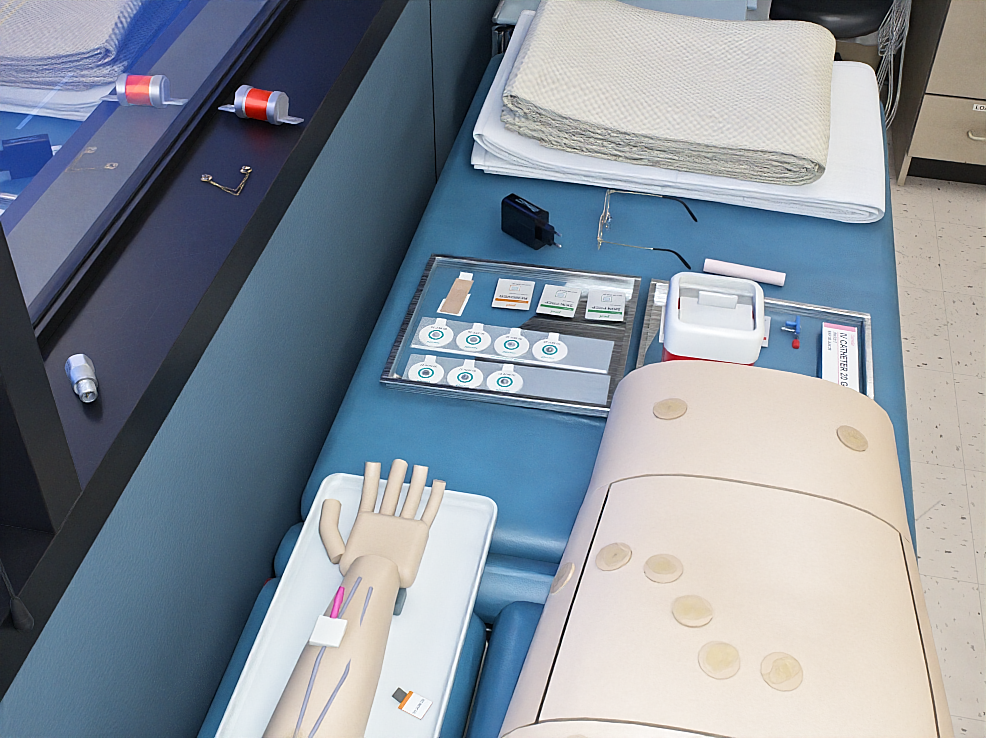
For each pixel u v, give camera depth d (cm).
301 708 106.0
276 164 142.1
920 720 97.6
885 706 97.0
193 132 144.8
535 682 101.6
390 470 133.0
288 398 158.3
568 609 105.5
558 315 161.9
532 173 185.7
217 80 152.5
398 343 155.0
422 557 130.3
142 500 117.0
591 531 112.7
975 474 252.2
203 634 139.4
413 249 174.2
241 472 144.2
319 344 168.7
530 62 184.3
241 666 121.2
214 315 127.3
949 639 221.2
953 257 308.7
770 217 180.1
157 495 120.4
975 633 222.3
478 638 125.8
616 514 112.5
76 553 103.9
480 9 248.3
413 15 194.0
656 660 98.6
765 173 180.1
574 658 100.8
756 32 196.9
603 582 106.0
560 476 140.5
